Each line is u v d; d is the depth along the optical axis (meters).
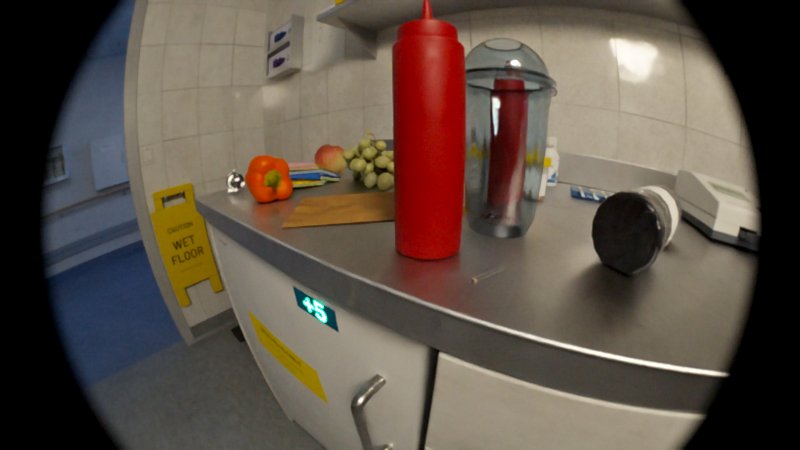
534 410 0.121
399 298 0.154
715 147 0.271
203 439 0.569
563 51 0.456
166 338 1.036
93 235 1.586
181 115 0.870
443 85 0.152
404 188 0.182
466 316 0.131
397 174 0.186
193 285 1.077
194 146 0.975
